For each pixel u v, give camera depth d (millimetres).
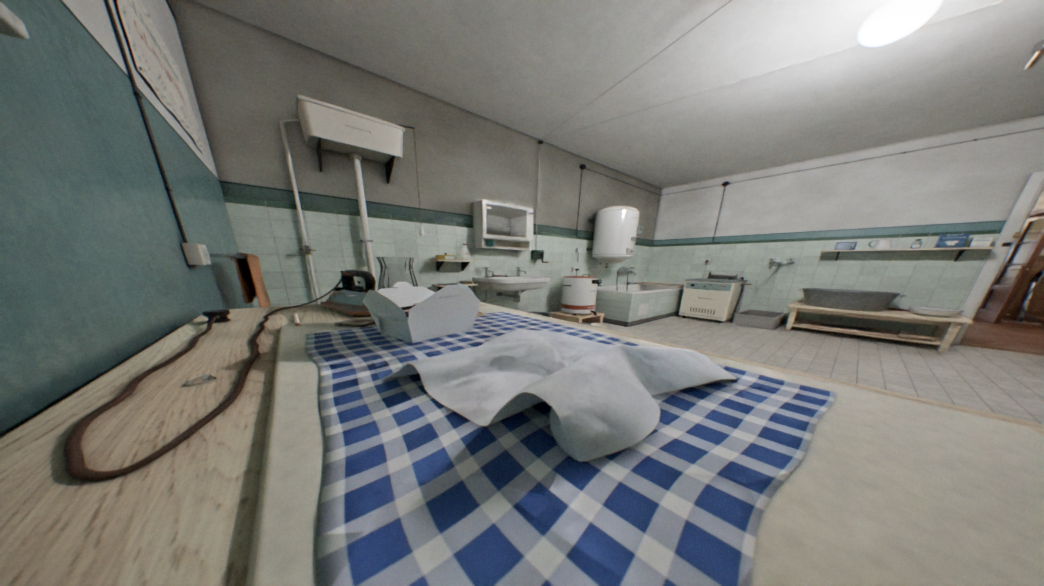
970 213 2181
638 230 3725
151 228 533
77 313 311
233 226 1398
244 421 215
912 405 243
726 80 1620
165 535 126
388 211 1823
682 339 2383
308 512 131
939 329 2324
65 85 377
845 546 118
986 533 125
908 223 2404
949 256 2278
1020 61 1441
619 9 1181
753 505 136
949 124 2073
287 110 1421
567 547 115
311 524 125
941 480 156
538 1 1150
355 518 127
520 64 1515
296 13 1222
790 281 3033
